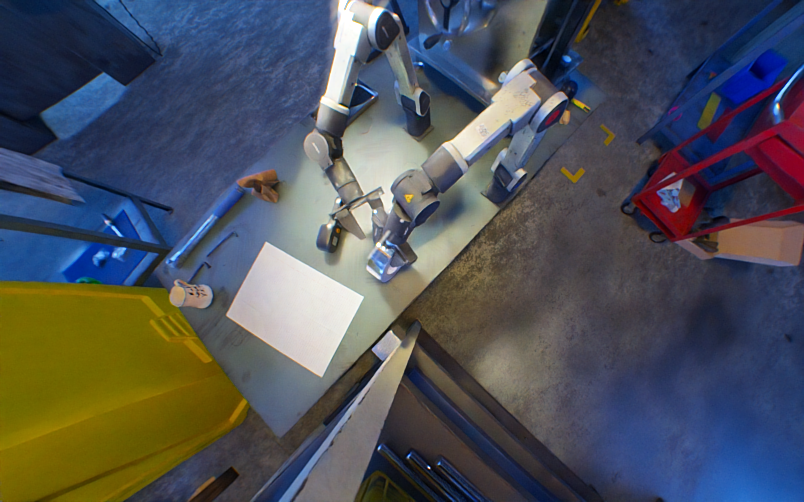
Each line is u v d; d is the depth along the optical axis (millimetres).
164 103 1452
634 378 1216
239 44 1524
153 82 1482
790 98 655
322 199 692
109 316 693
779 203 1382
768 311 1271
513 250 1310
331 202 691
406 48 424
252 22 1557
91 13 1222
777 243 1048
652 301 1276
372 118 731
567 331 1251
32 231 628
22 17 1142
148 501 1088
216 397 876
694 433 1168
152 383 602
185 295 554
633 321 1260
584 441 1169
